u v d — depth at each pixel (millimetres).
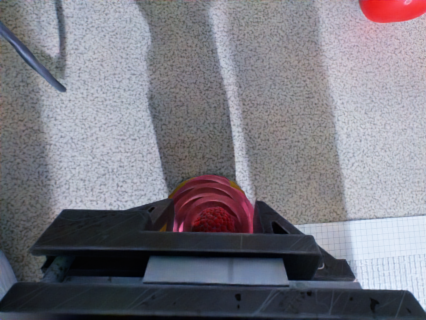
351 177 194
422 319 52
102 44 182
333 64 202
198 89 187
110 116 178
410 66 210
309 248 68
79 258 73
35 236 165
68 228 72
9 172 167
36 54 176
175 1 192
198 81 188
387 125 202
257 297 55
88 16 183
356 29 208
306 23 203
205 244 68
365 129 199
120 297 54
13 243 163
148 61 185
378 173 197
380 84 205
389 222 193
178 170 180
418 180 200
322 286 66
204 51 191
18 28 177
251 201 183
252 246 68
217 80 190
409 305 54
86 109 177
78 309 52
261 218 113
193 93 187
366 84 204
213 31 193
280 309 53
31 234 165
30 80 174
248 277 62
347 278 86
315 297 55
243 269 64
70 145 173
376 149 199
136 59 184
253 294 56
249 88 192
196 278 61
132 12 187
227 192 137
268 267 65
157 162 179
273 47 197
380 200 195
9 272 141
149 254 67
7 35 115
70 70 178
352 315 52
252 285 61
